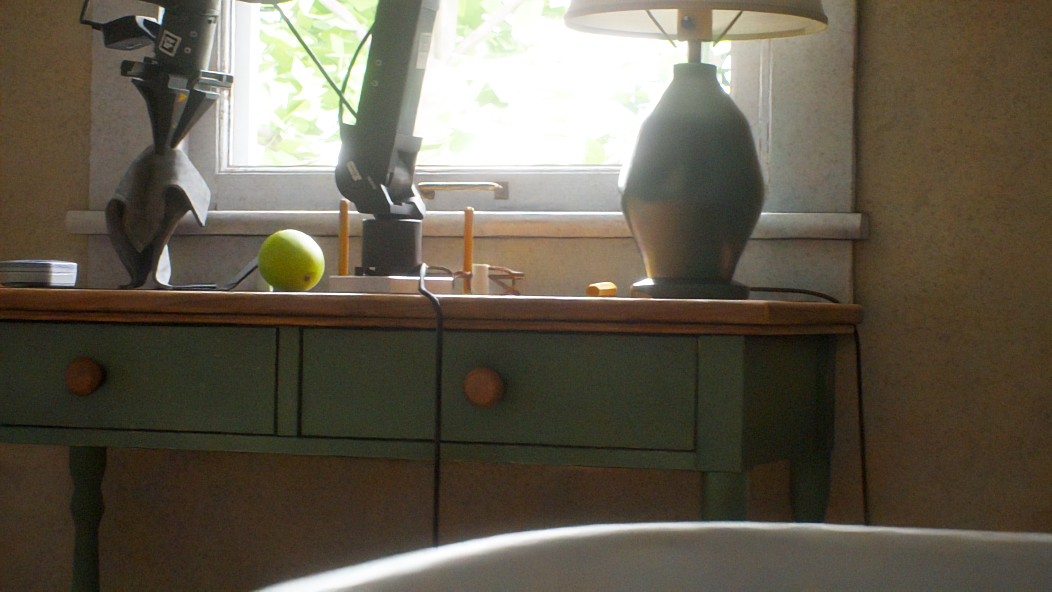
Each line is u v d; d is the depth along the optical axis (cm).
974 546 95.8
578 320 224.7
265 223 282.8
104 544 294.7
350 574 77.6
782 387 241.4
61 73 297.5
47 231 297.9
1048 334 256.7
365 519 283.1
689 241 244.0
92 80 294.0
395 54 238.3
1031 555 94.8
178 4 248.5
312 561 285.3
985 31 259.3
